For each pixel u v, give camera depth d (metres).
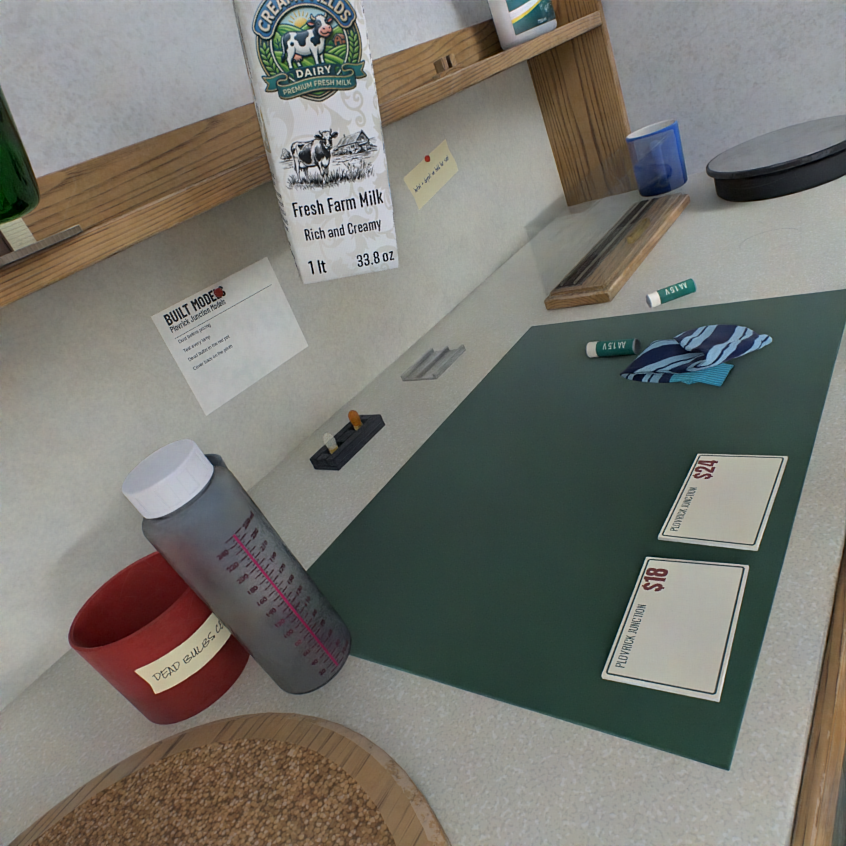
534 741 0.316
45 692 0.503
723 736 0.282
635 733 0.298
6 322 0.510
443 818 0.300
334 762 0.305
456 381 0.721
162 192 0.610
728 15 0.995
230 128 0.667
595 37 1.040
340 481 0.621
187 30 0.661
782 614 0.326
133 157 0.589
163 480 0.322
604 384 0.586
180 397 0.621
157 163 0.607
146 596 0.468
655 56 1.075
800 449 0.419
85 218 0.557
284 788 0.302
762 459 0.420
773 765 0.268
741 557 0.362
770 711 0.287
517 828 0.284
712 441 0.459
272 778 0.310
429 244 0.909
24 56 0.547
